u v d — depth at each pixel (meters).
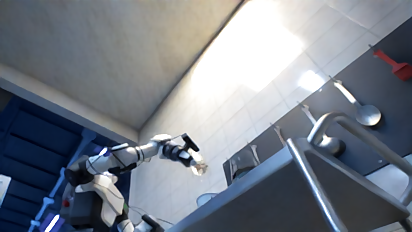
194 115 2.164
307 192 0.648
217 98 1.950
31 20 2.385
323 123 0.554
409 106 0.867
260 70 1.630
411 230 0.695
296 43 1.446
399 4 1.039
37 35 2.481
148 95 2.925
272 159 0.611
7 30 2.457
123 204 1.670
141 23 2.371
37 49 2.581
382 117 0.921
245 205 0.699
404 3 1.024
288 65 1.431
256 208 0.707
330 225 0.435
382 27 1.059
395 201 0.687
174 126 2.424
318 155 0.555
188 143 1.250
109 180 1.439
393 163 0.658
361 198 0.658
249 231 0.799
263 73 1.592
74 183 1.348
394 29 1.015
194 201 1.698
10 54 2.627
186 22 2.352
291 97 1.322
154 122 2.934
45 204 12.356
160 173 2.294
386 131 0.893
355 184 0.619
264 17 1.826
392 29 1.022
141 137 3.121
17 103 8.817
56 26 2.415
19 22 2.401
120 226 1.598
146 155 1.262
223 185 1.513
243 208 0.710
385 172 0.853
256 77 1.637
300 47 1.407
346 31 1.196
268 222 0.757
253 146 1.394
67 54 2.608
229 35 2.180
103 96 2.955
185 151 1.207
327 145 1.003
